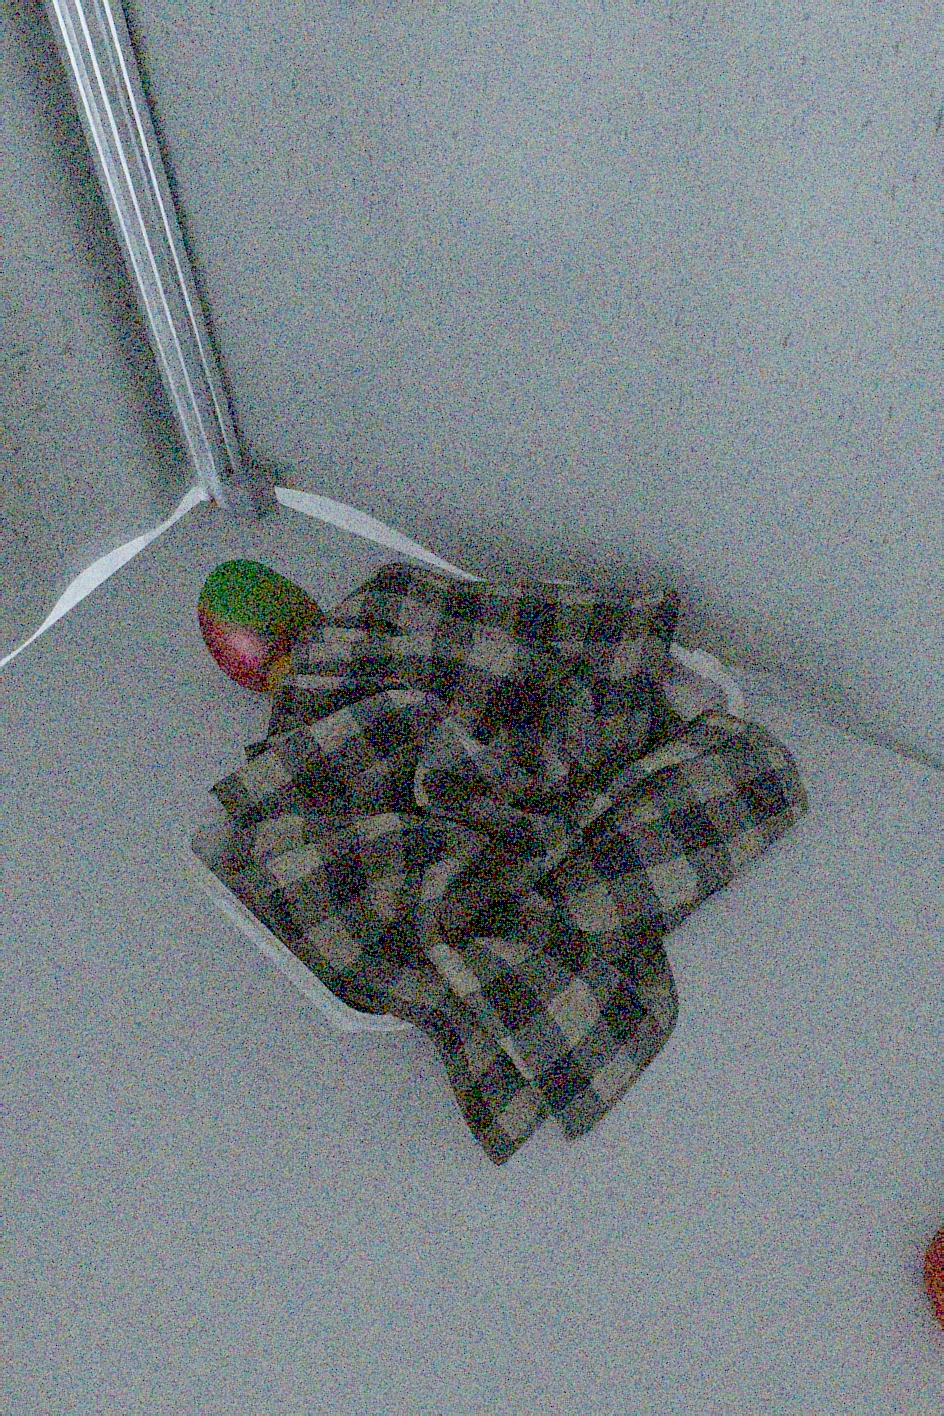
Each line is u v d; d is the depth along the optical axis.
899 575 0.537
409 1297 0.430
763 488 0.542
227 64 0.544
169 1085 0.494
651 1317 0.421
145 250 0.618
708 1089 0.482
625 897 0.522
